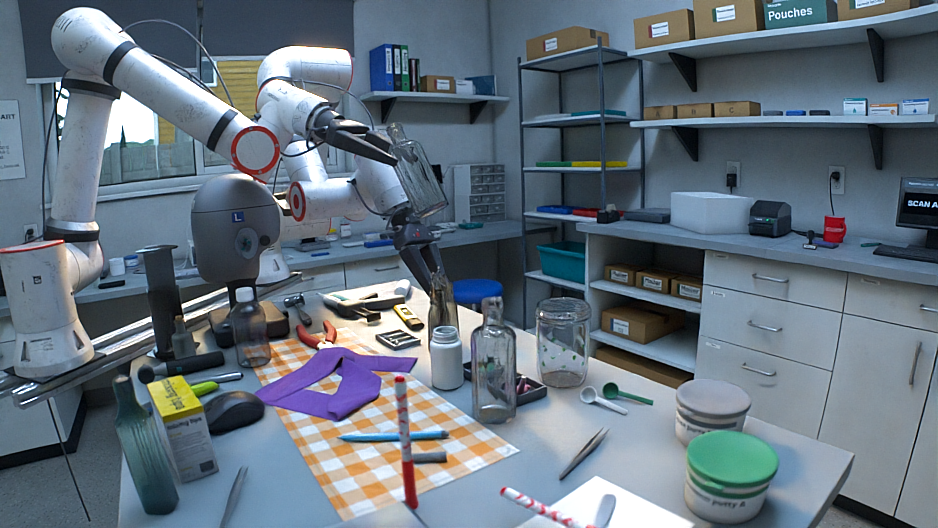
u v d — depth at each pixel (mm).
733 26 1703
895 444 1128
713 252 1650
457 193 3352
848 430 1253
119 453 1836
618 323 2207
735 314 1600
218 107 715
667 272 2068
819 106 1664
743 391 525
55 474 1618
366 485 483
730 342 1627
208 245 863
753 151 1964
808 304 1361
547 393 682
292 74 1071
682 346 2043
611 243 2288
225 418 578
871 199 1542
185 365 753
